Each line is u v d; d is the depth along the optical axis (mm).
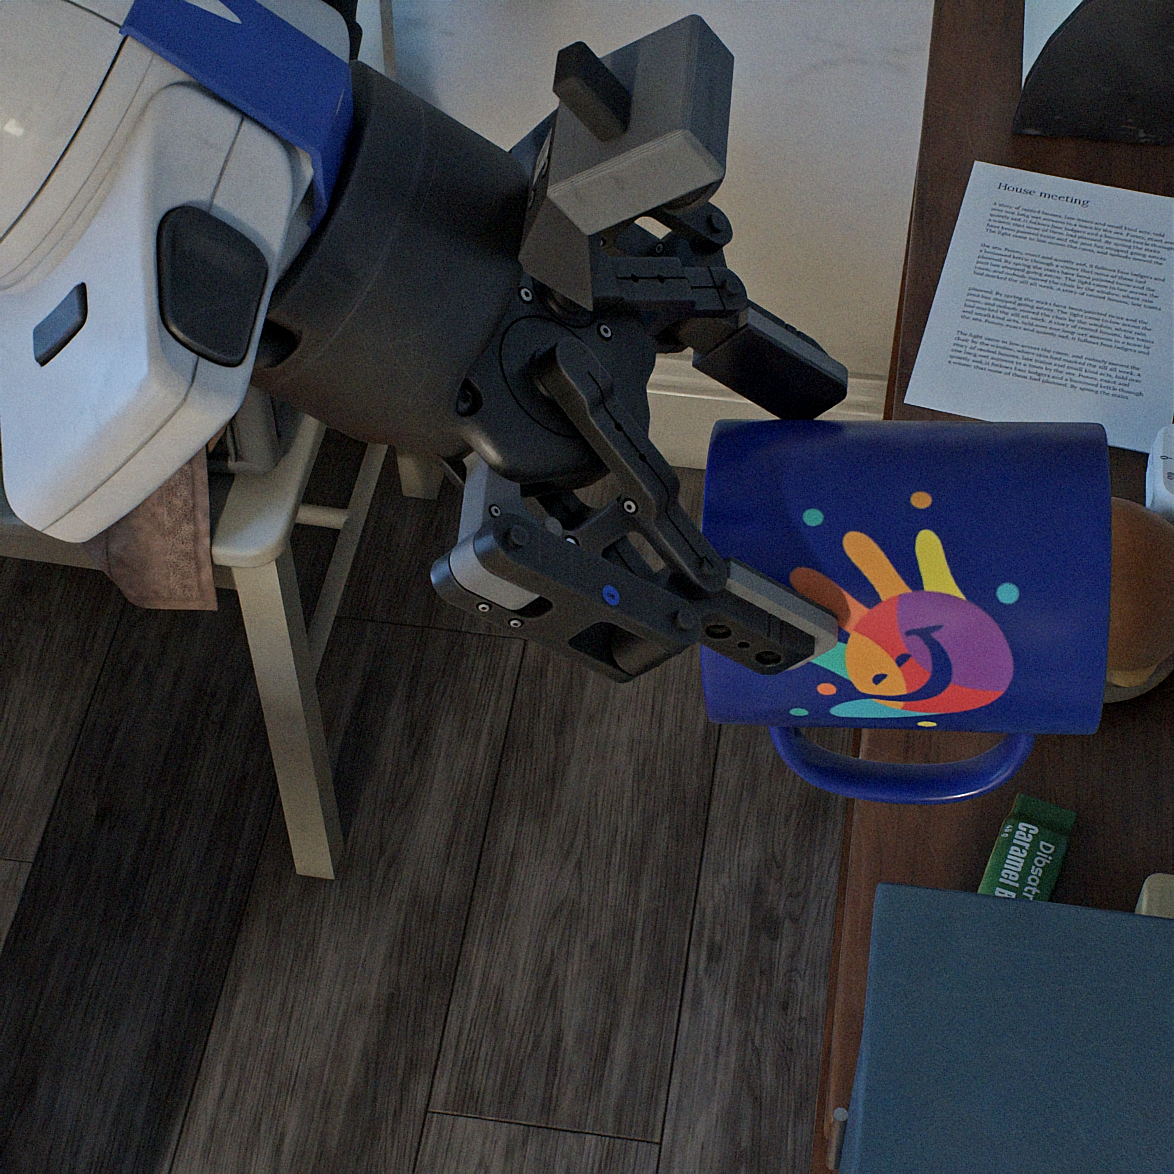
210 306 454
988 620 574
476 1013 1967
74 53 455
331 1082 1930
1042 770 1180
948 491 579
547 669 2185
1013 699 585
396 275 498
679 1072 1931
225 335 453
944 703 590
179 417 446
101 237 463
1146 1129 803
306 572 2259
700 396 2250
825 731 2138
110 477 462
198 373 446
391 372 509
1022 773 1179
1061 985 837
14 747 2138
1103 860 1147
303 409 528
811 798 2094
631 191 481
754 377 611
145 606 1723
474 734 2141
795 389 613
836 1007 1103
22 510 480
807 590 579
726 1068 1933
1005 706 588
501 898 2034
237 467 1716
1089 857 1148
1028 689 582
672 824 2079
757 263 2124
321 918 2024
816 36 1915
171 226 454
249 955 2003
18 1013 1973
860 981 1108
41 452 470
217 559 1701
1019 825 1136
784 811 2086
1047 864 1123
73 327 464
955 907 857
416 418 519
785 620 563
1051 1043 823
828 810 2086
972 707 590
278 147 472
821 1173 1738
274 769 2120
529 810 2089
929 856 1149
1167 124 1449
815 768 651
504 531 509
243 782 2112
